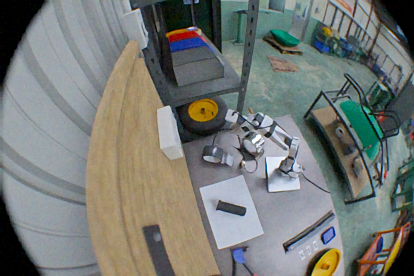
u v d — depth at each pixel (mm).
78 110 163
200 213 547
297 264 381
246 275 392
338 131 1400
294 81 2225
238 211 506
